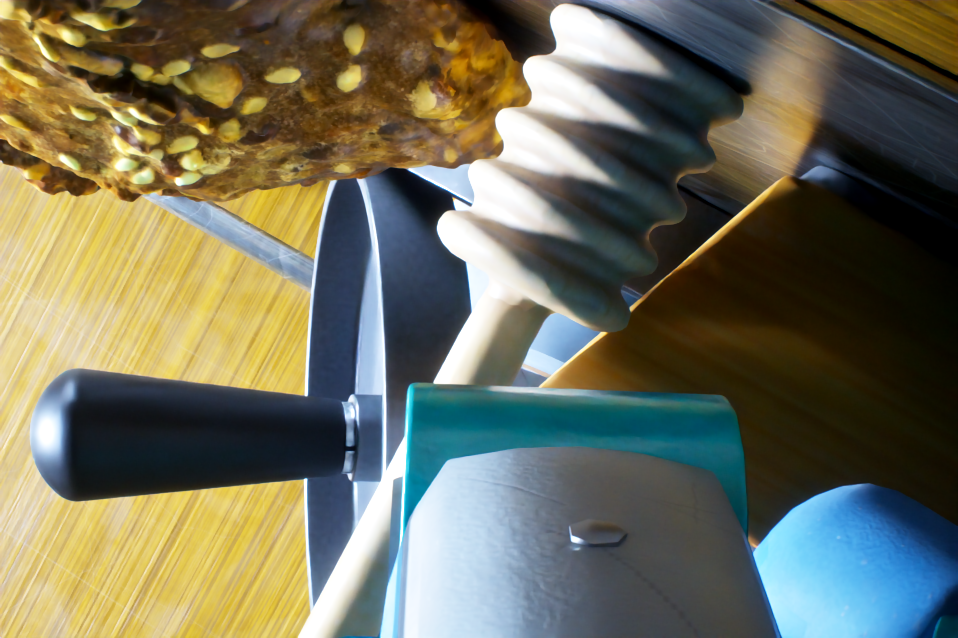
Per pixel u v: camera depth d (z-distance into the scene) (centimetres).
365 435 36.6
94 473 35.7
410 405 8.1
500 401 8.1
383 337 32.1
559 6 16.8
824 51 12.7
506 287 17.0
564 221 16.2
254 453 36.3
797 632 12.8
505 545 6.7
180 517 73.7
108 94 19.9
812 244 17.9
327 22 19.6
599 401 8.1
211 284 73.9
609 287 16.7
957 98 11.9
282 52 19.9
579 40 16.4
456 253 16.9
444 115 20.9
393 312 32.3
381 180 34.7
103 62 19.4
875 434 17.4
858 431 17.4
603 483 7.2
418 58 20.2
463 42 20.1
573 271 16.4
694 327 17.8
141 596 74.0
